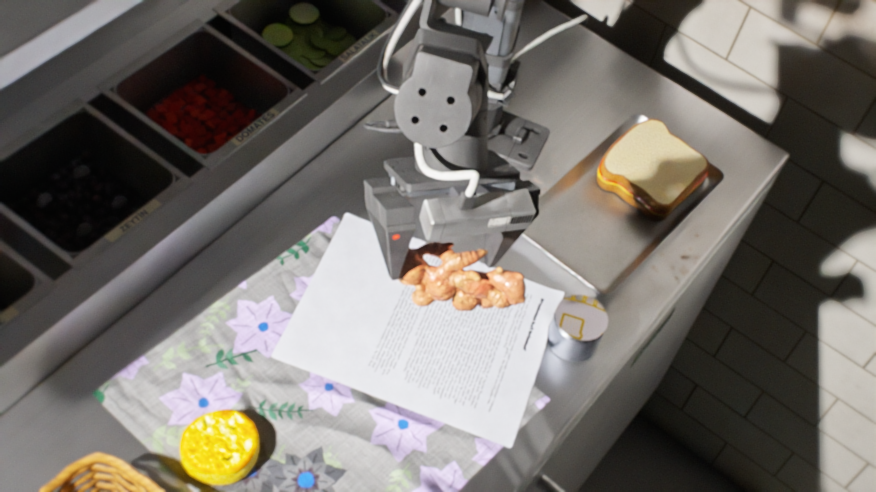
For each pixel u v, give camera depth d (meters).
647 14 1.729
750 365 2.067
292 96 1.429
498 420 1.299
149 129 1.391
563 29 1.677
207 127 1.453
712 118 1.619
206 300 1.337
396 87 0.997
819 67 1.603
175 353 1.292
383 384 1.304
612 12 1.768
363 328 1.342
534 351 1.357
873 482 2.058
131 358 1.282
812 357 1.958
